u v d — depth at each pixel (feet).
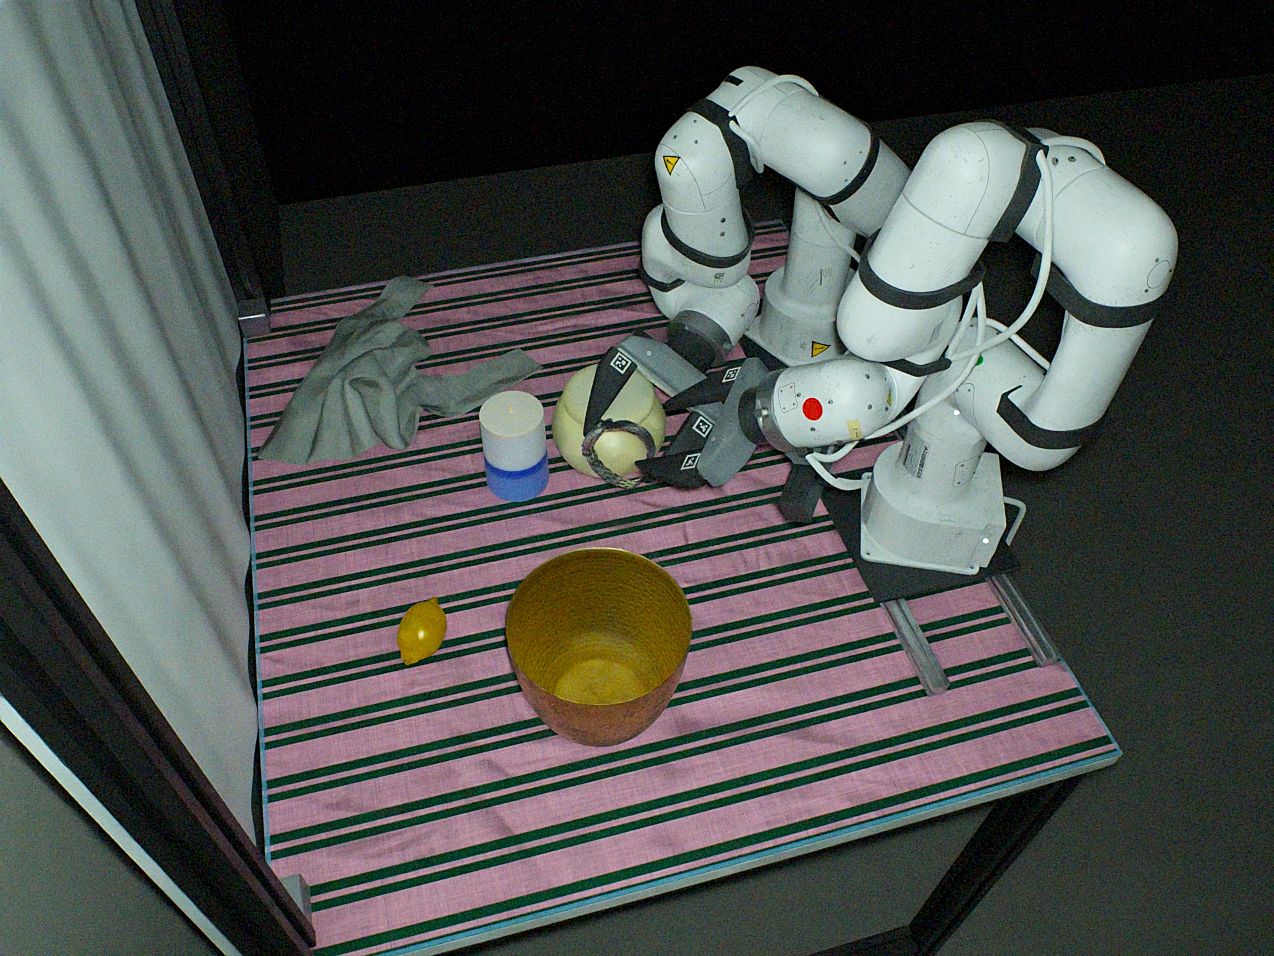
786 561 3.762
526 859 3.019
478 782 3.180
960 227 2.486
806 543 3.819
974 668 3.464
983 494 3.549
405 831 3.072
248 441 4.148
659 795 3.156
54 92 2.420
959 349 3.079
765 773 3.207
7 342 1.873
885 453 3.675
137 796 1.893
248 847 2.317
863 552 3.664
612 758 3.238
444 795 3.150
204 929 2.370
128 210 2.998
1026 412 2.848
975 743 3.278
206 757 2.714
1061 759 3.240
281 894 2.546
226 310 4.345
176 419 3.093
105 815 1.904
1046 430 2.797
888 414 2.964
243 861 2.247
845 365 2.850
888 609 3.568
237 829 2.254
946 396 2.987
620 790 3.166
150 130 3.556
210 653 2.897
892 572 3.625
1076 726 3.318
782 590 3.676
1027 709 3.360
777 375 3.027
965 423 3.229
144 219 3.160
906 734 3.299
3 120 2.060
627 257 4.988
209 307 4.088
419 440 4.158
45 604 1.445
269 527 3.850
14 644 1.492
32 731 1.660
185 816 1.942
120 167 2.979
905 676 3.442
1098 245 2.424
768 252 5.025
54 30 2.560
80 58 2.742
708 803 3.140
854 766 3.224
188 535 2.977
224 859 2.119
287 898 2.604
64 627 1.498
